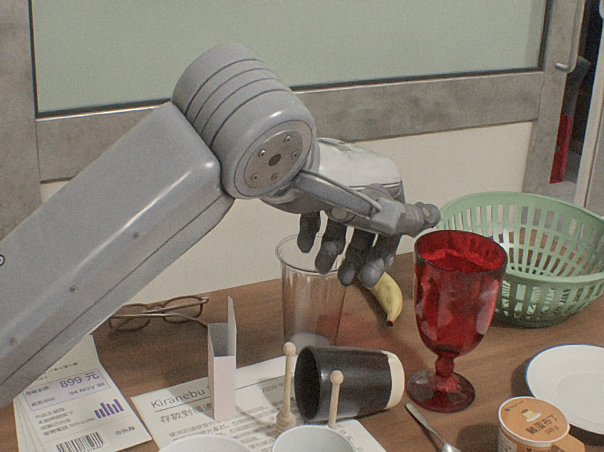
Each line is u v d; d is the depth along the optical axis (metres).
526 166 1.451
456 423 0.882
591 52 4.880
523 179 1.463
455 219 1.171
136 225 0.532
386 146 1.299
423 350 1.008
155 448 0.824
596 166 2.690
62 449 0.808
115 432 0.838
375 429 0.868
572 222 2.834
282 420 0.833
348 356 0.856
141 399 0.895
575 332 1.057
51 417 0.852
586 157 2.727
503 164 1.427
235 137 0.531
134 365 0.952
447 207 1.147
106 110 1.069
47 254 0.538
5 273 0.542
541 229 1.203
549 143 1.441
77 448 0.812
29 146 1.034
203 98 0.550
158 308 1.068
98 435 0.832
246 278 1.277
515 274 0.980
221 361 0.841
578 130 4.255
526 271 1.191
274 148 0.551
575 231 1.174
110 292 0.559
